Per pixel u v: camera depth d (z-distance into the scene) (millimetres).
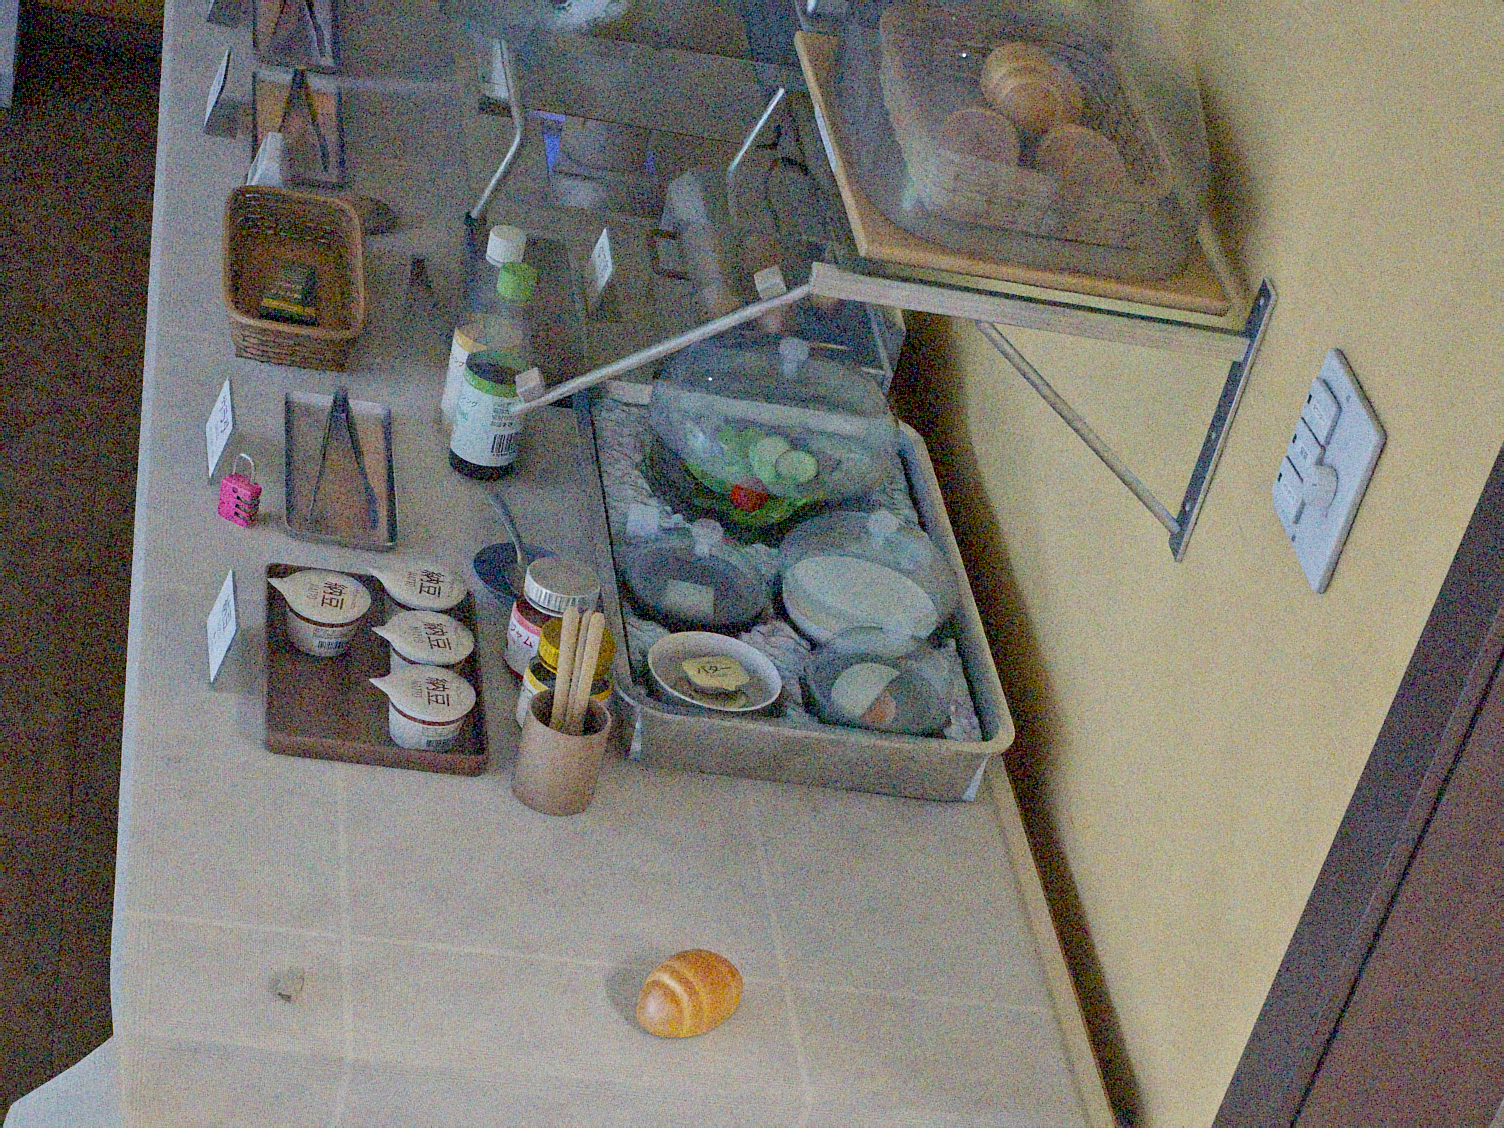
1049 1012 2335
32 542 3920
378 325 2913
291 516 2616
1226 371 2278
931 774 2492
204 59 3269
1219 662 2234
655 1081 2168
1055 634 2596
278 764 2350
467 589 2560
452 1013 2174
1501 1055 2006
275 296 2871
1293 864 2070
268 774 2338
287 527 2585
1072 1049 2307
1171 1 2475
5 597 3815
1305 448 2080
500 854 2328
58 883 3421
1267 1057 2044
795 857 2413
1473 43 1929
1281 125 2223
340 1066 2119
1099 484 2526
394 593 2481
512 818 2367
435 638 2445
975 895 2430
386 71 3351
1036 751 2613
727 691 2482
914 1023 2287
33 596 3830
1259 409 2209
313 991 2158
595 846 2364
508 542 2625
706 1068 2192
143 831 2250
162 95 3436
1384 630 1968
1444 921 1927
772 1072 2206
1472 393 1881
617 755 2463
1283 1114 2021
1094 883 2442
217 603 2446
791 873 2395
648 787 2439
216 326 2840
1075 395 2608
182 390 2739
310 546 2593
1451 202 1936
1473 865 1901
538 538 2687
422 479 2718
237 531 2585
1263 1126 2039
